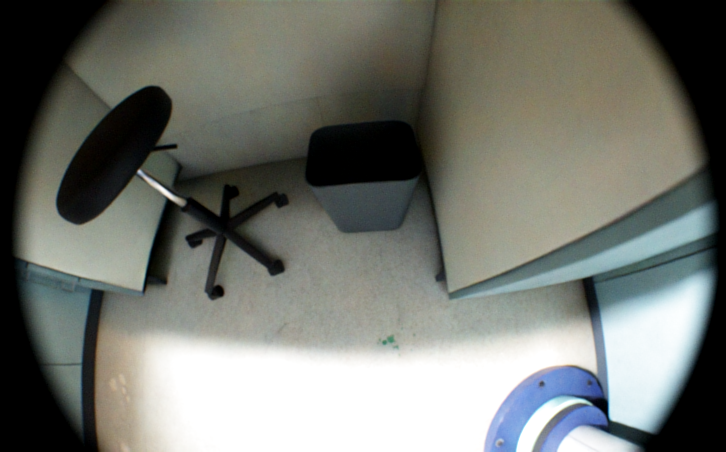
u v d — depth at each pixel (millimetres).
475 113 297
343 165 651
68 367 390
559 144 147
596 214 117
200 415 501
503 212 260
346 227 667
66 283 474
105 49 252
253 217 775
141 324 631
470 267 380
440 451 441
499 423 421
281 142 774
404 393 522
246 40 378
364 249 695
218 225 596
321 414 510
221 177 875
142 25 252
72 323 468
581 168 127
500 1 156
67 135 283
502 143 240
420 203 744
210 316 639
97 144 217
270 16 337
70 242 320
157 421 477
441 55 378
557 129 145
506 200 250
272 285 670
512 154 223
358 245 702
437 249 677
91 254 387
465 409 485
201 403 519
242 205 801
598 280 464
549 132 156
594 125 105
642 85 59
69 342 431
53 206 268
